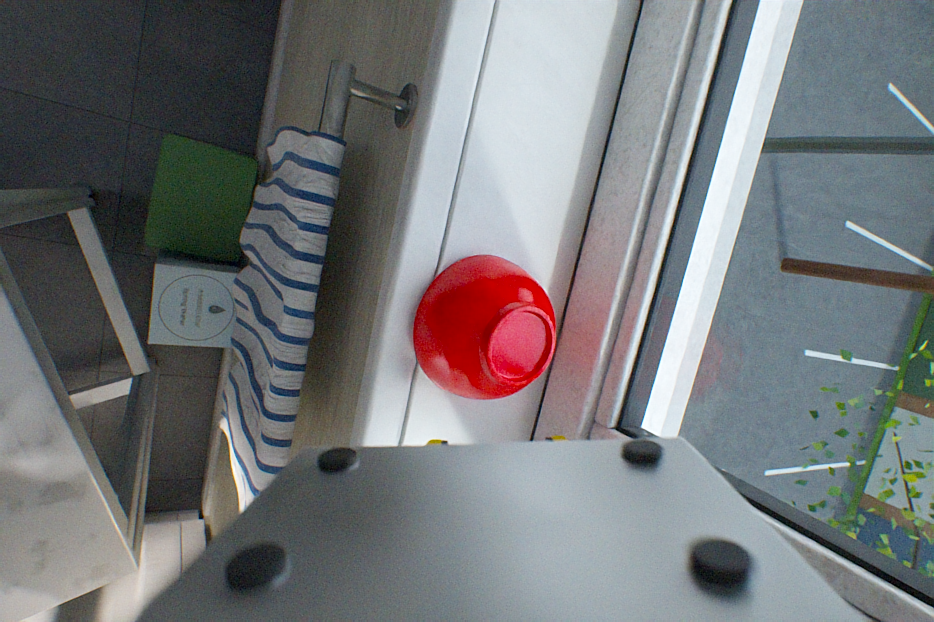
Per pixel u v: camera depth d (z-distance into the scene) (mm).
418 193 345
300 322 440
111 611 938
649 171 378
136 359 1122
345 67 413
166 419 1310
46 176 1074
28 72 1020
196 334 1026
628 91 402
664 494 62
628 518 57
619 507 60
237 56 1199
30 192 661
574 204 415
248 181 1098
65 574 560
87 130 1090
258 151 1221
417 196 345
